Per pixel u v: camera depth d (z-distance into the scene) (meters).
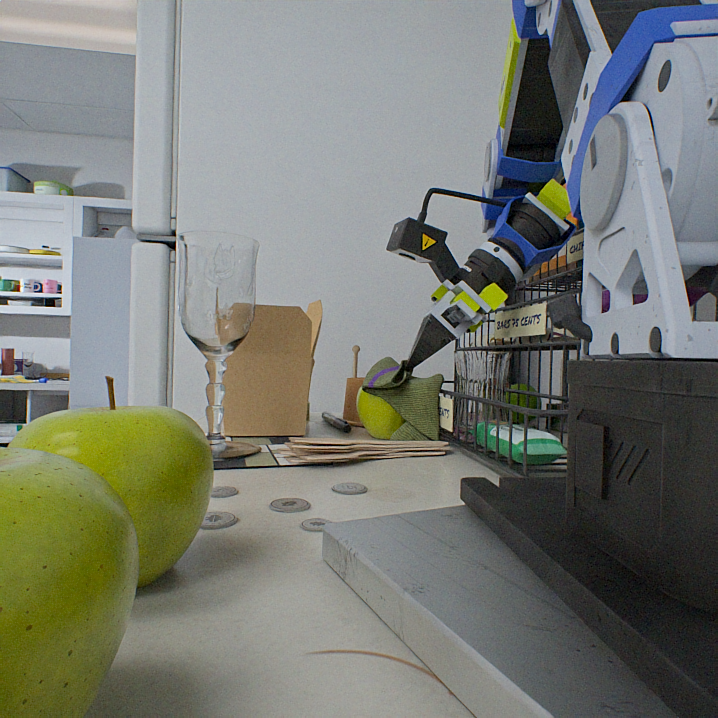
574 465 0.184
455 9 0.883
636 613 0.123
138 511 0.164
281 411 0.519
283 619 0.164
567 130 0.241
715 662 0.103
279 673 0.136
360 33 0.861
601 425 0.166
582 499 0.179
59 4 2.214
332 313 0.860
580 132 0.213
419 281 0.881
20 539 0.080
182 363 0.828
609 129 0.171
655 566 0.139
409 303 0.879
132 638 0.151
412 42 0.874
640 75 0.170
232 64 0.833
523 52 0.412
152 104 0.816
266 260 0.844
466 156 0.889
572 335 0.515
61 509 0.089
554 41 0.272
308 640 0.152
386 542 0.192
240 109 0.835
